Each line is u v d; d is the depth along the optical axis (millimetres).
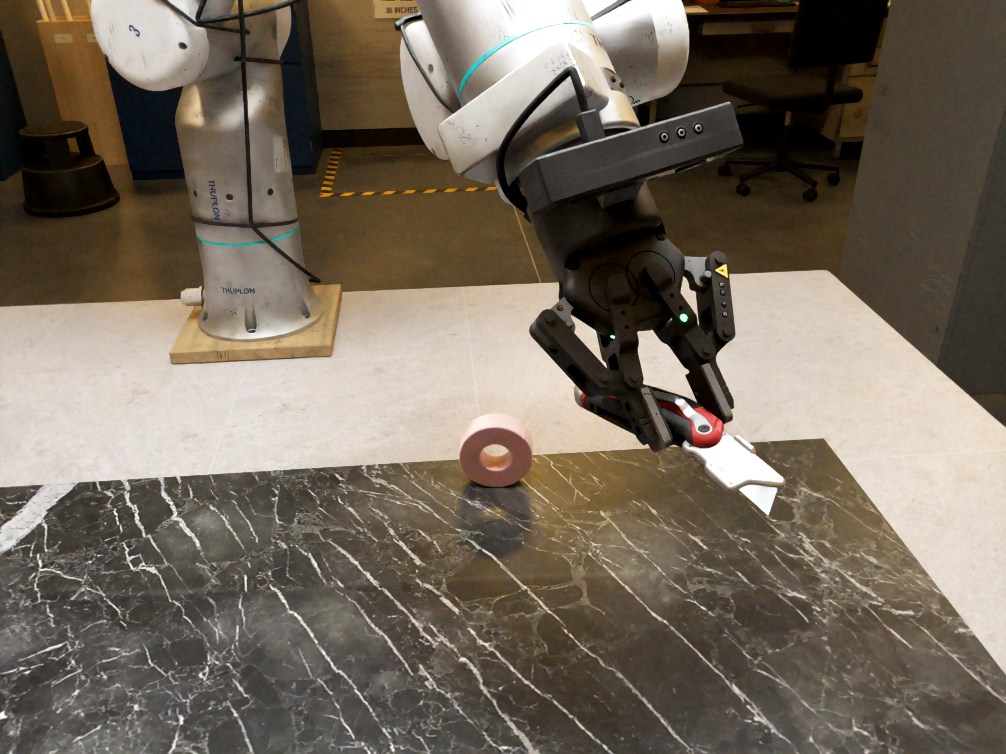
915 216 2470
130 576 732
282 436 923
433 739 586
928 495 819
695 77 4961
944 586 712
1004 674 630
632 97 684
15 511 813
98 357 1090
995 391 2466
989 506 804
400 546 760
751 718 598
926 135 2397
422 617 685
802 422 934
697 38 4861
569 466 863
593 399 563
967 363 2412
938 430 917
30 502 825
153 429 939
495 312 1193
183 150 1010
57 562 749
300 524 789
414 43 626
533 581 719
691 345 530
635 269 536
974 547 754
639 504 808
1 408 983
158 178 4484
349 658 649
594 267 531
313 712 607
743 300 1217
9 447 912
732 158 4343
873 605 691
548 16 525
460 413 960
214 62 917
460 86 554
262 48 979
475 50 534
